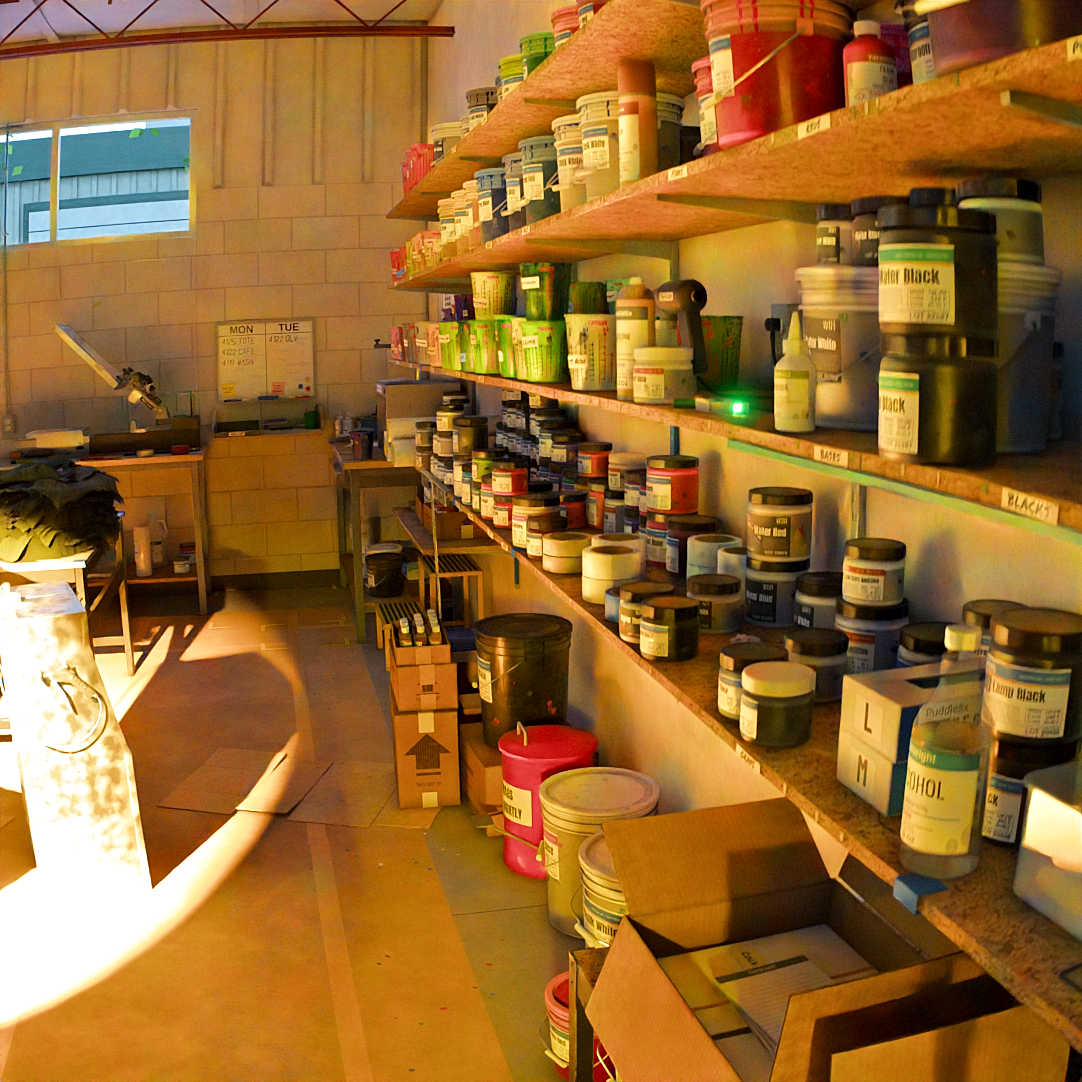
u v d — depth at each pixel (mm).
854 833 1157
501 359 2805
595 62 2134
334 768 3986
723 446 2472
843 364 1326
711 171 1432
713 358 2187
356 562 5568
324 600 6550
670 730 2918
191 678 5041
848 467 1120
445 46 5790
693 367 1938
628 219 2102
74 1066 2153
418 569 5541
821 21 1211
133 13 5439
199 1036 2324
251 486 6710
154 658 5354
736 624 1975
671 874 1425
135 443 6194
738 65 1253
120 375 6057
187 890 3033
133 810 2960
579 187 2144
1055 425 1265
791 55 1221
